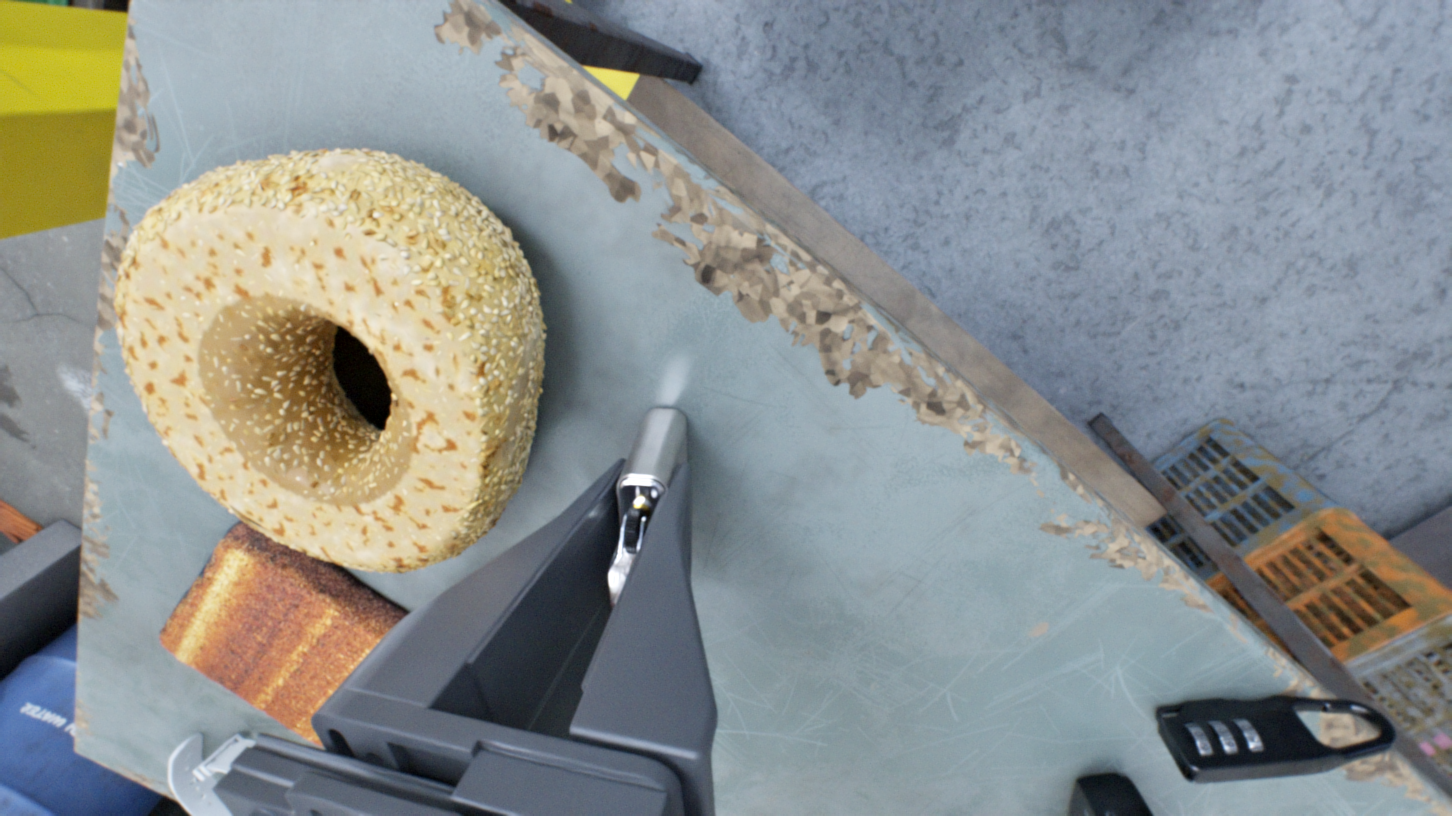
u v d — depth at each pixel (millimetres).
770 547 189
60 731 1207
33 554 1350
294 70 134
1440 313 809
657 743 82
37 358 1181
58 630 1537
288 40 131
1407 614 601
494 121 135
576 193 141
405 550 153
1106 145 766
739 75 783
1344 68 686
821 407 162
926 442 163
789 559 191
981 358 708
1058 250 841
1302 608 693
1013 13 708
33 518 1458
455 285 120
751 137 820
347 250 115
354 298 120
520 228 147
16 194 354
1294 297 827
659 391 166
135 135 147
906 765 240
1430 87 682
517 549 123
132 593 250
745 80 785
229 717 294
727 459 175
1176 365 901
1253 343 868
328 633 223
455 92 133
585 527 132
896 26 732
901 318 697
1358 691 502
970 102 763
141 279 123
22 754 1149
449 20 126
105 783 1233
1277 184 759
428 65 131
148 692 294
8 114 317
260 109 140
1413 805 217
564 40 300
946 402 157
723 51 771
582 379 167
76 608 1559
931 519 176
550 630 121
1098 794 219
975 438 161
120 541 233
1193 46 698
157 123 144
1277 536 753
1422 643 580
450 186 128
